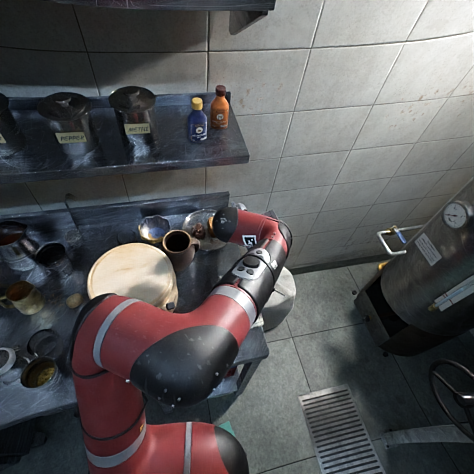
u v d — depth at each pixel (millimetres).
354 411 1768
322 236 1868
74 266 1190
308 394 1791
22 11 746
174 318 460
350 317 2079
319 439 1677
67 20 767
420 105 1224
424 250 1459
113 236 1279
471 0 973
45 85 864
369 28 943
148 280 1019
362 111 1179
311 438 1677
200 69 917
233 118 956
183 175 1223
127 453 608
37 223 1222
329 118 1168
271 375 1832
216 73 936
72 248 1233
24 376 892
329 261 2173
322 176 1423
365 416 1761
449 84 1180
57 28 775
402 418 1776
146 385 417
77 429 1623
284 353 1909
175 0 555
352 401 1793
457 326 1560
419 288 1534
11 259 1100
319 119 1160
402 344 1843
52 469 1544
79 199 1206
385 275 1792
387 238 2083
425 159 1499
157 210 1312
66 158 798
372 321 1980
